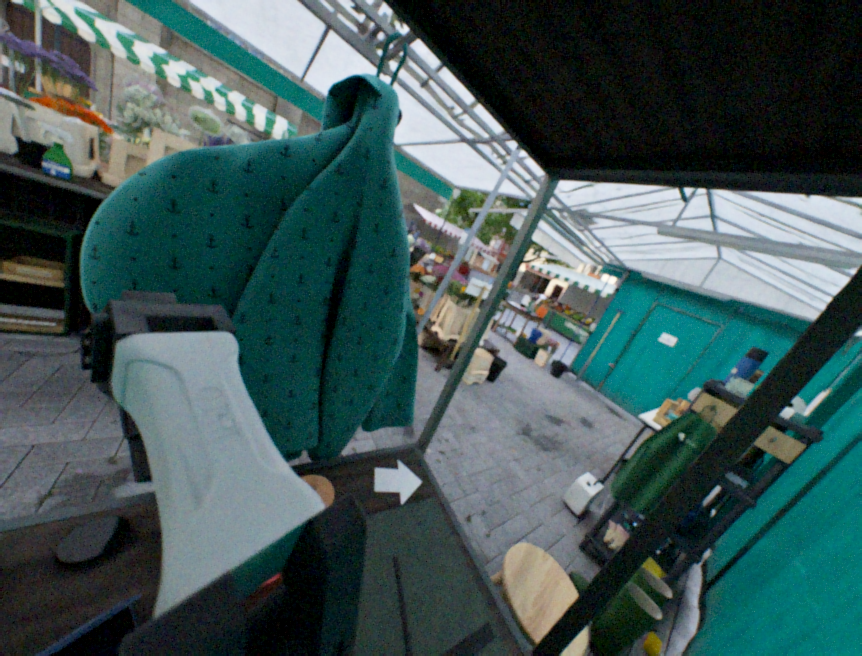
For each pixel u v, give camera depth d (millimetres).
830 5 197
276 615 147
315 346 565
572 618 460
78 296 1475
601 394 4821
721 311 3813
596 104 389
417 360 729
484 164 3089
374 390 675
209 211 408
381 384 680
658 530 394
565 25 298
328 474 649
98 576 374
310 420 618
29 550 370
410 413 781
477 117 2002
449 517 679
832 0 194
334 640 144
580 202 3282
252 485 142
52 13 4227
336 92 462
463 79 439
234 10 2240
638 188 2751
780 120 294
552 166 608
